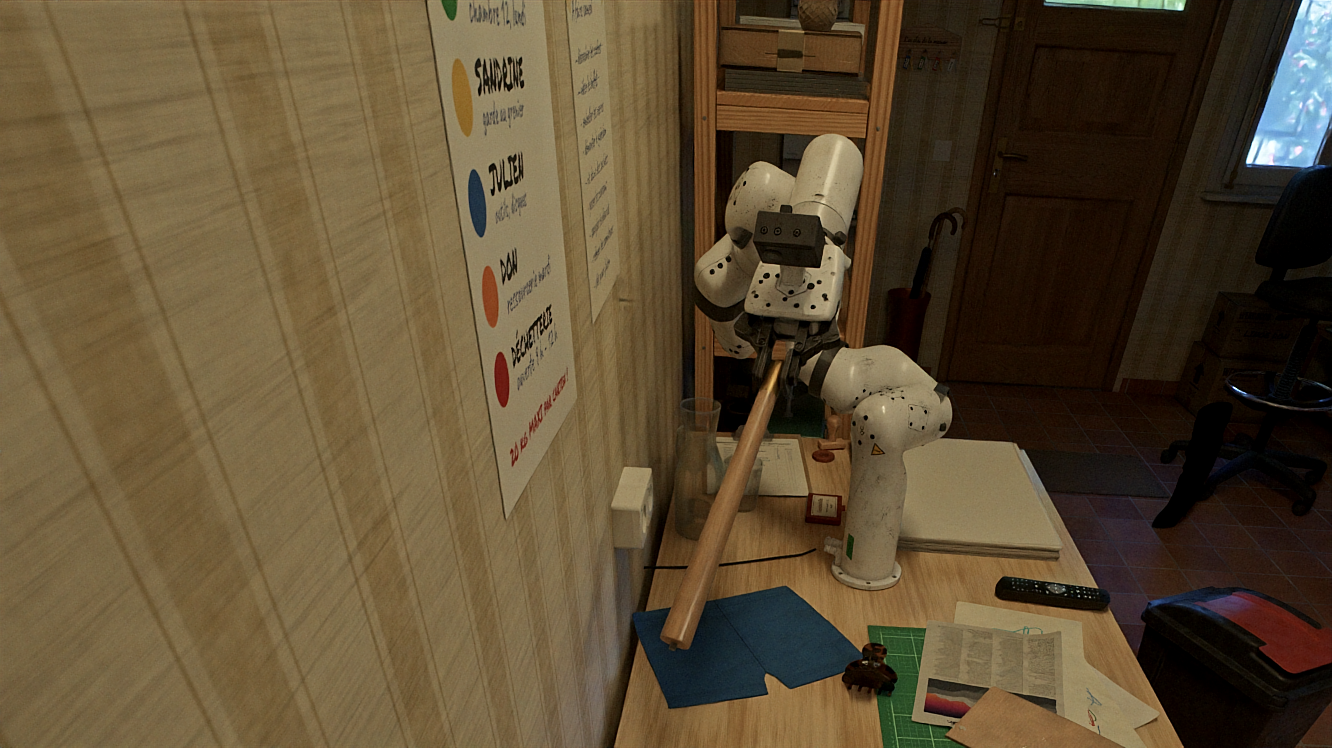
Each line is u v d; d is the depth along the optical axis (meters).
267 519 0.347
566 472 0.873
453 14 0.511
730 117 1.638
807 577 1.500
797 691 1.249
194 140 0.292
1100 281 4.363
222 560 0.319
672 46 1.535
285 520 0.360
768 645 1.331
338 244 0.392
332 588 0.403
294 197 0.354
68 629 0.249
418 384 0.491
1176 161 4.002
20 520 0.231
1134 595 3.030
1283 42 3.707
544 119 0.720
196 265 0.296
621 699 1.321
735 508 0.910
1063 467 3.848
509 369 0.658
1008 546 1.570
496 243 0.612
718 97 1.617
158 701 0.289
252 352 0.331
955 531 1.594
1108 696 1.274
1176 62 3.774
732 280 1.268
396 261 0.454
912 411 1.311
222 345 0.313
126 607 0.272
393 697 0.478
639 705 1.207
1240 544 3.373
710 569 0.894
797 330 0.935
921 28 3.706
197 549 0.305
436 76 0.494
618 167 1.073
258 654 0.346
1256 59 3.754
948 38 3.726
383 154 0.432
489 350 0.608
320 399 0.383
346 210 0.398
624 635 1.319
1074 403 4.529
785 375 0.921
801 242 0.864
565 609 0.900
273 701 0.358
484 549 0.624
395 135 0.445
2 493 0.225
